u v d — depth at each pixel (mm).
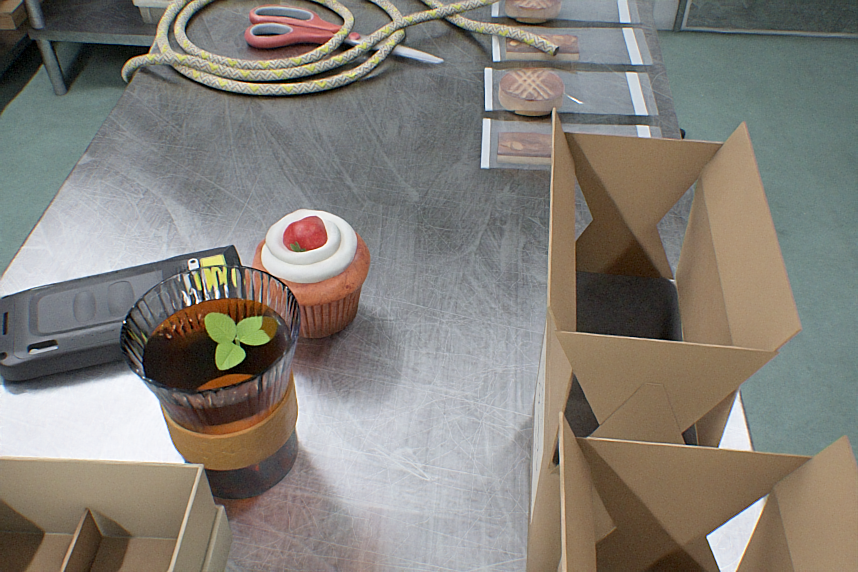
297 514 458
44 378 525
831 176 2137
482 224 639
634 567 311
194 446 426
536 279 595
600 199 408
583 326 469
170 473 401
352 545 445
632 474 271
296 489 469
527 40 806
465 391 521
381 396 517
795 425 1568
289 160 696
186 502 418
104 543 438
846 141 2252
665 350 294
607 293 450
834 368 1671
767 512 273
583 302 457
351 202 657
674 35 2676
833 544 237
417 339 552
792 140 2253
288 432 449
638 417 319
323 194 664
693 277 390
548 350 408
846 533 235
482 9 901
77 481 409
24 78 2433
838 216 2020
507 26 820
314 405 512
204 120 738
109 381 523
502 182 678
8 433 494
